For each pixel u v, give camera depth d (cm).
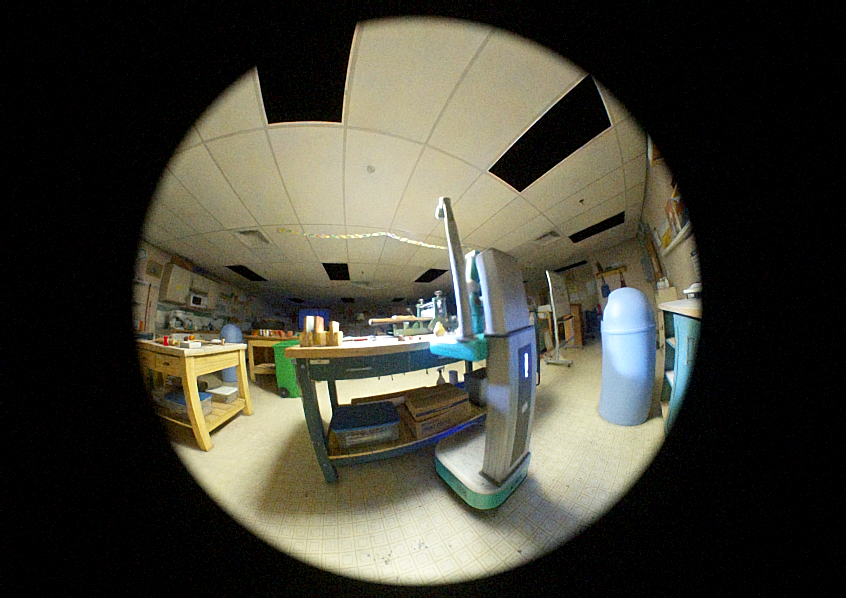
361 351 67.3
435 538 19.0
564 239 206.0
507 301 47.8
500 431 38.9
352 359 68.0
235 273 215.6
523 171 96.5
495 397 43.8
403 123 64.1
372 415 78.2
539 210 145.9
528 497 28.0
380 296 631.4
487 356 48.5
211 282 168.5
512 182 112.5
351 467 61.8
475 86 36.1
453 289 599.6
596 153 47.3
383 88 38.7
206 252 116.3
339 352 63.3
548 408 95.2
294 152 64.8
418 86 39.1
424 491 46.5
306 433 87.4
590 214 125.3
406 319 124.3
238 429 57.2
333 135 63.2
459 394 91.1
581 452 36.8
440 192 134.2
